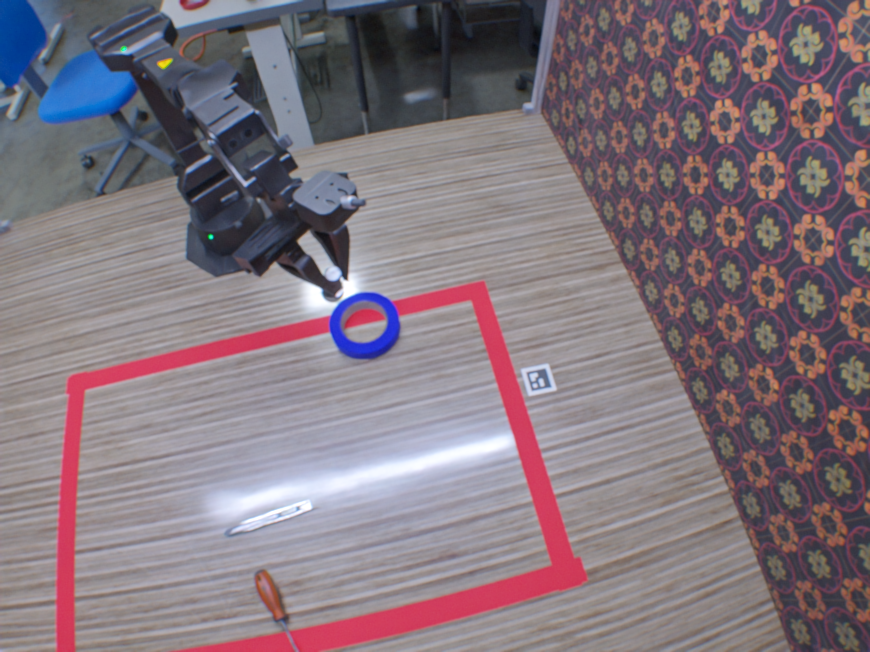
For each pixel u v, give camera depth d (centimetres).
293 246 49.7
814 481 51.2
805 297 48.4
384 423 75.2
